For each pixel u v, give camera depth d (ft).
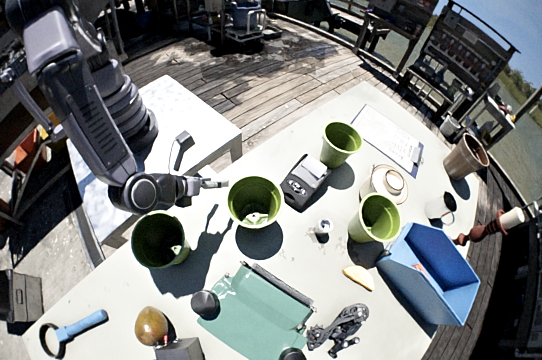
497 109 4.404
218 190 1.686
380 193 1.385
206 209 1.593
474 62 4.892
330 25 12.621
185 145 0.950
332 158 1.727
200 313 0.624
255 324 0.678
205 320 0.666
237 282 0.757
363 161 1.987
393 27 6.518
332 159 1.740
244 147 5.466
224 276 0.898
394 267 1.272
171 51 8.307
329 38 10.472
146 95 2.435
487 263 4.133
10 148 2.349
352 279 1.389
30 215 3.621
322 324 1.221
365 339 1.156
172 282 1.281
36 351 0.632
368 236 1.279
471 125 6.270
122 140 0.644
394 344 1.119
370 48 17.253
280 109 6.376
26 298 2.104
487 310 3.300
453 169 1.950
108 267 1.245
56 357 0.676
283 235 1.545
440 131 7.121
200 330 1.135
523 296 2.947
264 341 0.645
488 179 6.138
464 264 1.094
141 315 0.962
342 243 1.544
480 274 3.953
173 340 1.027
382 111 2.492
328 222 1.505
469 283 1.082
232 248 1.460
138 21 9.824
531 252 3.432
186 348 0.841
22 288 2.112
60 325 0.877
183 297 1.239
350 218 1.659
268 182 1.380
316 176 1.649
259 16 9.293
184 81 6.898
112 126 0.589
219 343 1.103
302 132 2.099
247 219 1.568
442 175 2.040
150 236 1.241
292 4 11.525
